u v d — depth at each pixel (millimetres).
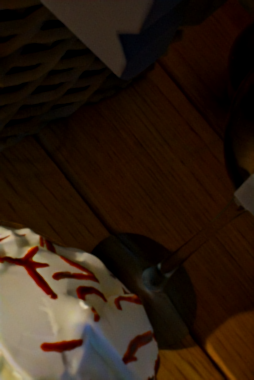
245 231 545
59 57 402
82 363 226
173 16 68
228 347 484
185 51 618
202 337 479
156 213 513
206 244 521
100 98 535
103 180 506
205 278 505
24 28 317
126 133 538
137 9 60
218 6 76
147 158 535
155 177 530
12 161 478
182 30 539
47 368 221
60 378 221
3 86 374
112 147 525
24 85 400
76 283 241
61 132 510
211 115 592
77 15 67
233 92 612
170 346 464
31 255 244
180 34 541
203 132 578
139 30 62
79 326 227
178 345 467
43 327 226
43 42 354
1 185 465
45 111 457
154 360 254
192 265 505
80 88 492
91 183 499
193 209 532
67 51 428
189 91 595
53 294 232
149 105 564
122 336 239
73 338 227
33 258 243
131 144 535
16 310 227
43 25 349
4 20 316
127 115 548
